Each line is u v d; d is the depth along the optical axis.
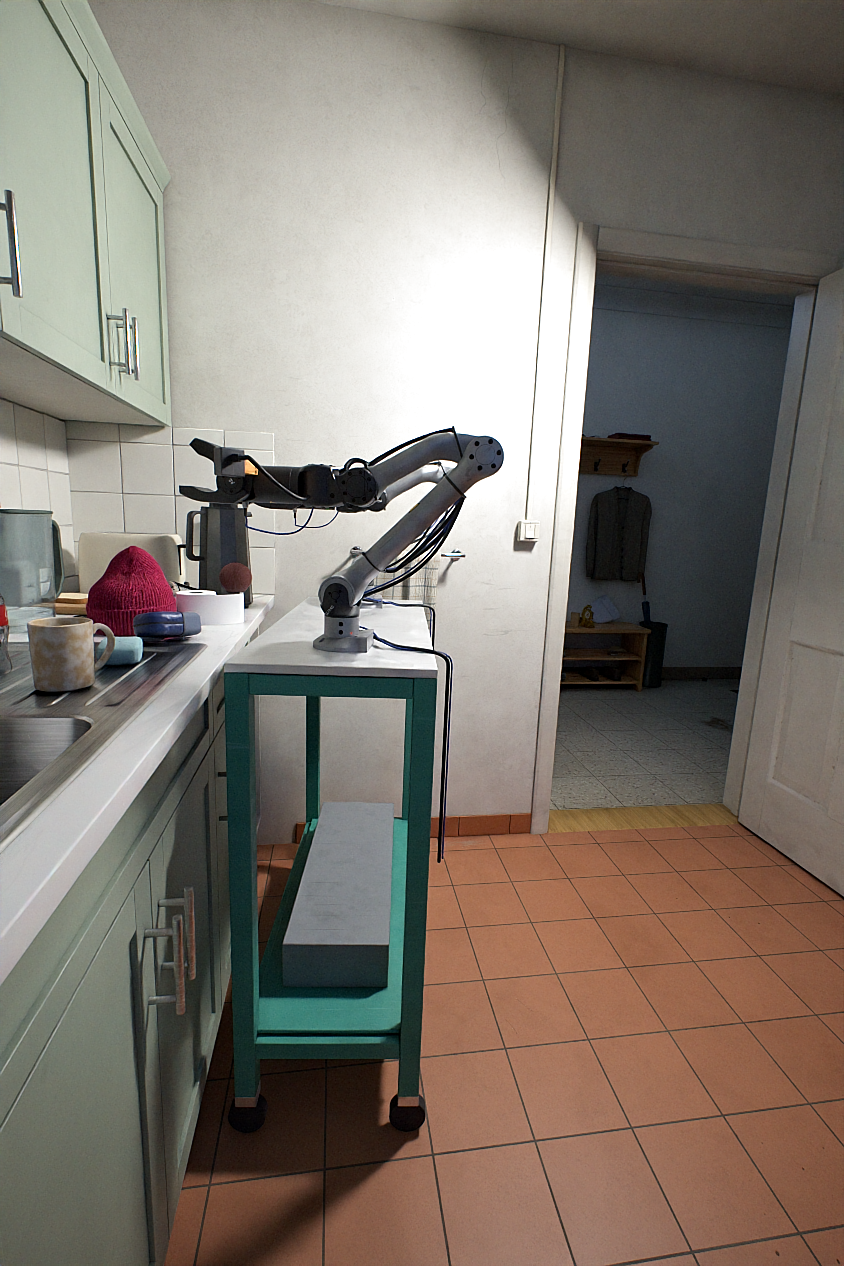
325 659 0.976
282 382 1.802
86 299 1.173
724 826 2.342
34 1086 0.448
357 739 2.059
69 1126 0.527
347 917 1.242
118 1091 0.649
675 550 4.476
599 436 4.077
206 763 1.049
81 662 0.819
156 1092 0.765
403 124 1.721
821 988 1.517
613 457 4.242
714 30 1.671
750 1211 1.010
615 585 4.454
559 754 3.020
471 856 2.057
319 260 1.754
